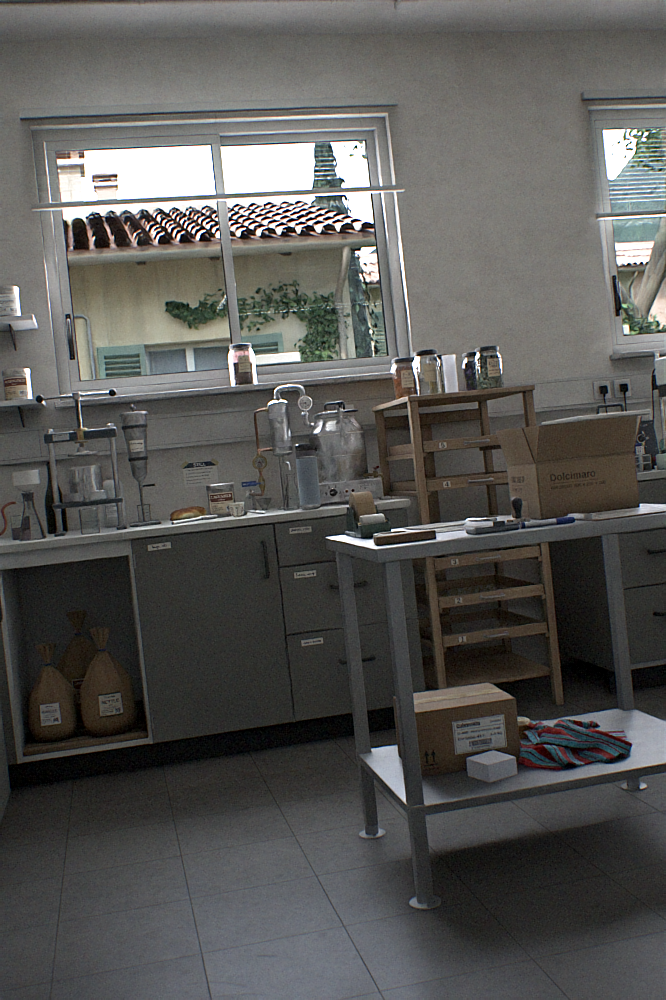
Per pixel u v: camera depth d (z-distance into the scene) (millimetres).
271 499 4581
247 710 4028
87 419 4625
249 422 4725
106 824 3385
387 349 4985
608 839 2815
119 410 4653
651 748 2777
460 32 4969
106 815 3479
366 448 4881
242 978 2249
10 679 3870
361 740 3021
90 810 3551
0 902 2814
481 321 4994
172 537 3969
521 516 2962
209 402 4734
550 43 5061
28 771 3932
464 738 2756
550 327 5065
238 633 4020
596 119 5160
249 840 3102
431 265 4943
